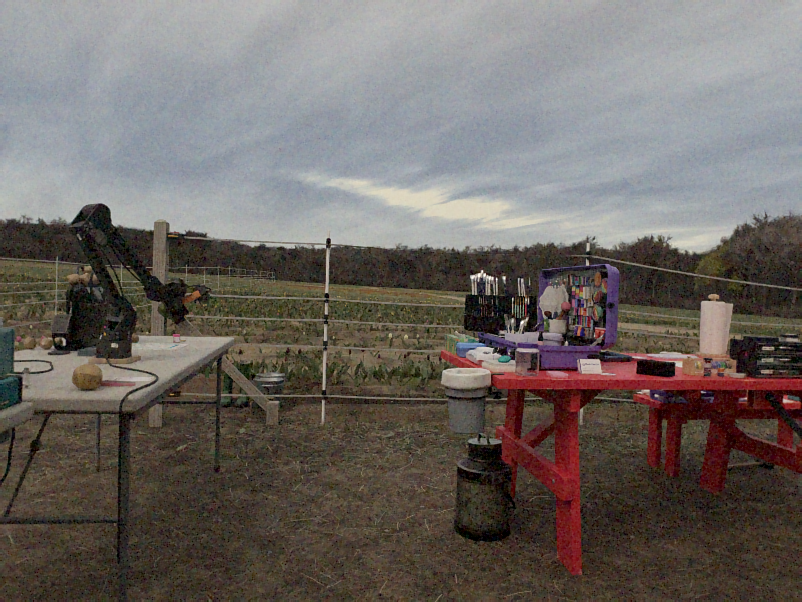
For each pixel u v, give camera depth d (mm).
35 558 2074
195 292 2402
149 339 2973
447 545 2322
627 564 2196
